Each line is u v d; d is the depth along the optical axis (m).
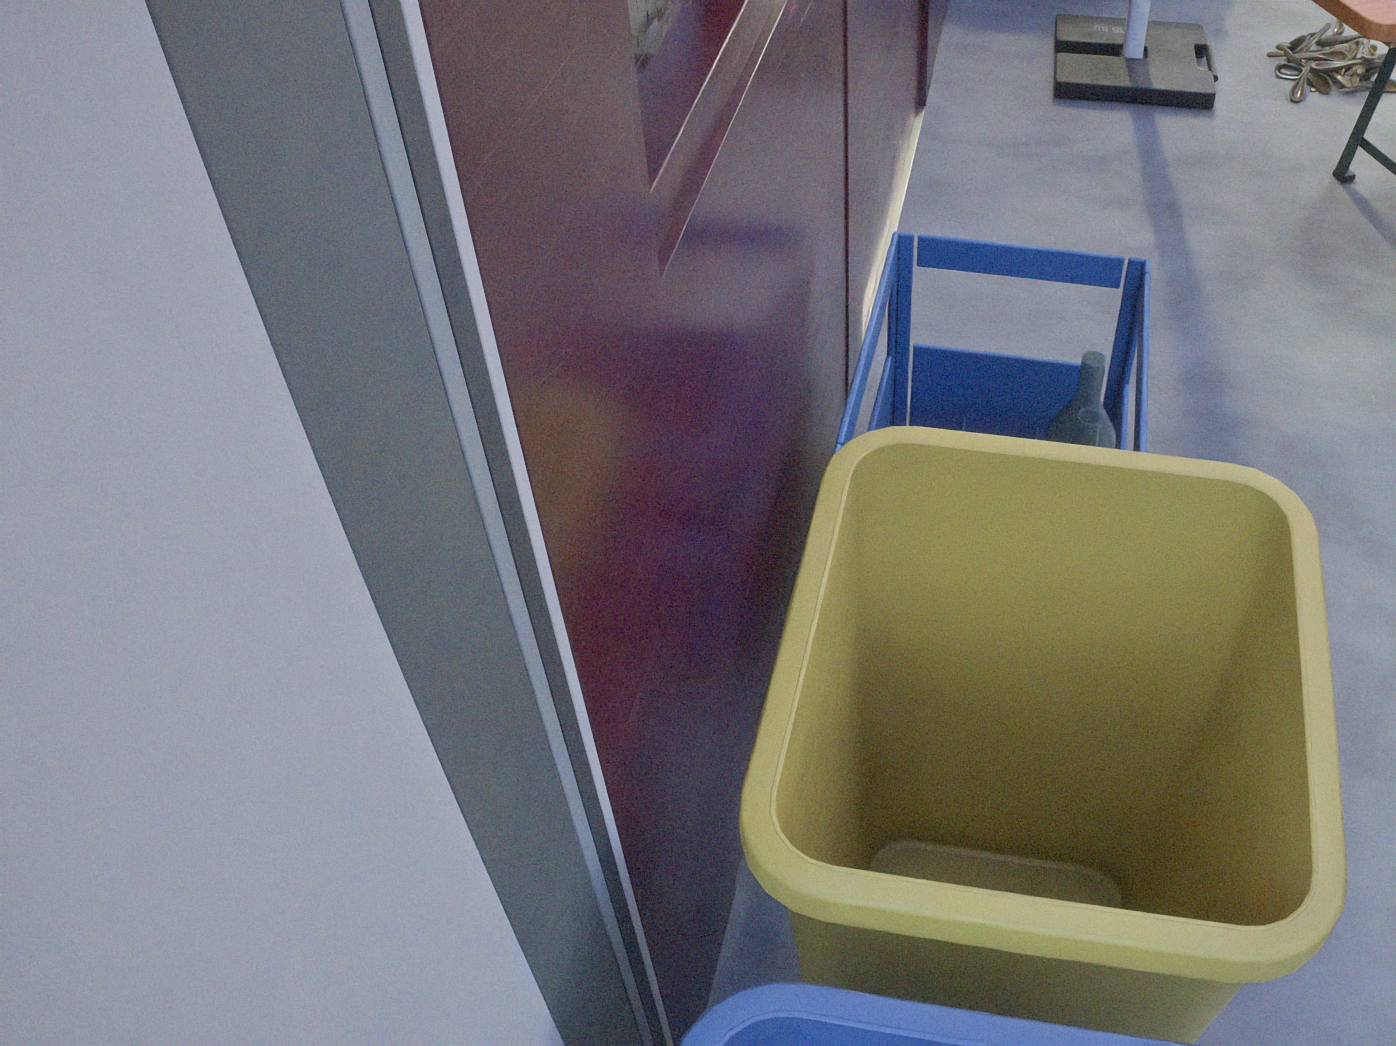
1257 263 1.999
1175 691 1.091
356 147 0.399
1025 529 1.007
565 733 0.693
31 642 0.283
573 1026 0.777
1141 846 1.223
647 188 0.715
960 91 2.413
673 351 0.827
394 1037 0.511
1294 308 1.918
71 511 0.291
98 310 0.292
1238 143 2.247
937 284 2.001
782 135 1.087
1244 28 2.556
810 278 1.322
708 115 0.872
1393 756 1.377
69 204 0.276
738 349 1.020
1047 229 2.087
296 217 0.371
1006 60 2.492
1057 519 0.992
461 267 0.490
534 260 0.563
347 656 0.439
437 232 0.465
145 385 0.313
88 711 0.305
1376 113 2.306
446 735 0.533
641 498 0.785
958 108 2.369
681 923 1.067
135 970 0.334
